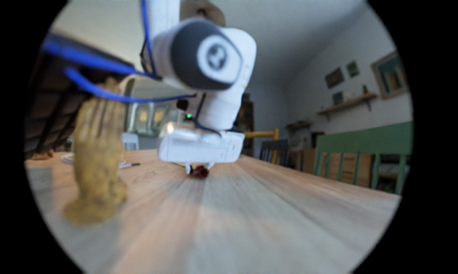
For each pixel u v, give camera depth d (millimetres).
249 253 55
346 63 997
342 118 1192
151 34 141
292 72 2276
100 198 72
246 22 1264
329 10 710
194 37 91
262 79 2796
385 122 565
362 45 678
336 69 1190
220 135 268
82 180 64
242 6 1018
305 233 63
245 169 377
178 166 372
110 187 91
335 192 122
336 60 1160
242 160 625
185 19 613
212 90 151
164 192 156
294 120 2480
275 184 209
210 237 73
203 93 187
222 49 111
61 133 106
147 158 458
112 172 98
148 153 649
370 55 617
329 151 337
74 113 101
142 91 2814
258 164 482
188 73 109
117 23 1035
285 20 1096
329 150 338
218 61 116
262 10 1030
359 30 639
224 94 182
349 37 820
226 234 78
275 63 2096
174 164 400
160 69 123
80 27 810
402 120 379
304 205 111
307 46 1436
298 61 1872
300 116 2253
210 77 118
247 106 2735
